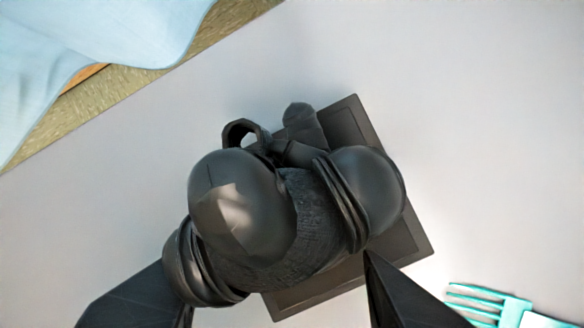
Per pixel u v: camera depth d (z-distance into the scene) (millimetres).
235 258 88
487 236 244
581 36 239
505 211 243
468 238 245
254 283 100
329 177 101
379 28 255
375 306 147
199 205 79
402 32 253
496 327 239
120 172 278
